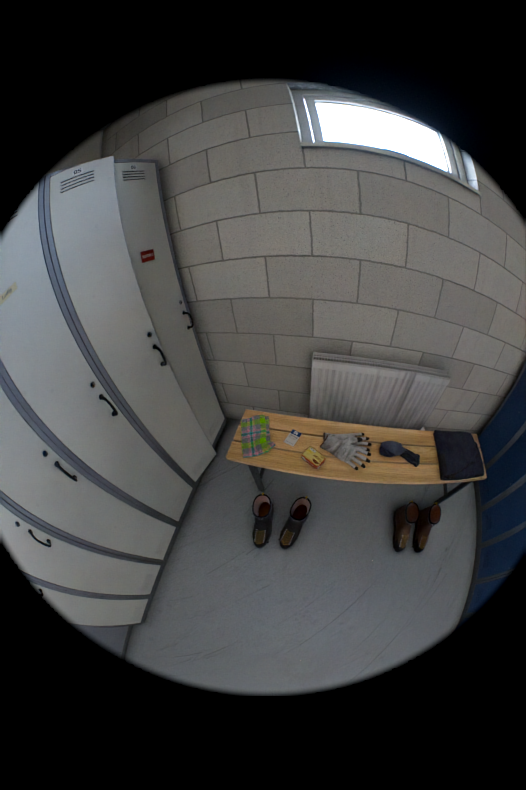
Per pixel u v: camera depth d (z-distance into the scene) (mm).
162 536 882
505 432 675
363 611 563
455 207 317
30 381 293
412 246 551
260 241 736
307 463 907
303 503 1102
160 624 508
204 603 697
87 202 259
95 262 415
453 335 723
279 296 903
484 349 671
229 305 1000
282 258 771
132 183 394
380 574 727
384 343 906
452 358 803
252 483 1300
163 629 479
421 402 949
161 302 814
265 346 1126
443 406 1026
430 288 637
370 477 807
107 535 525
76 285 389
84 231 319
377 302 783
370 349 955
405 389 932
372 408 1091
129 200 435
